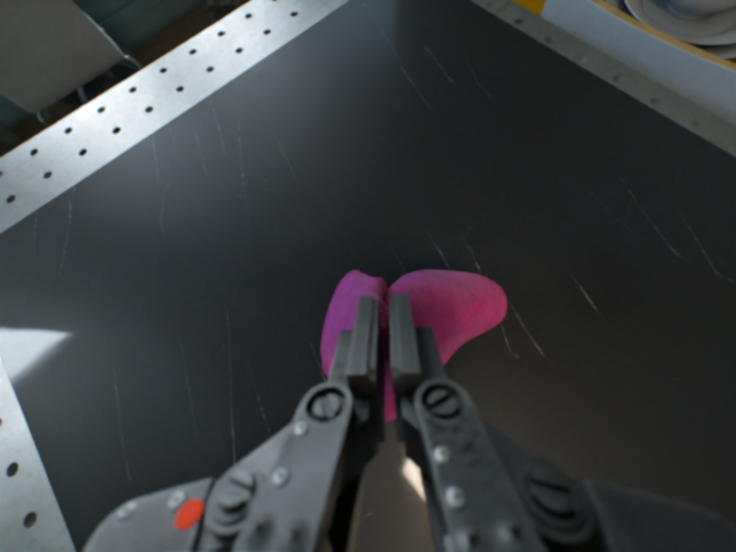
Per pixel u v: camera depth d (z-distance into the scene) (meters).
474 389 0.247
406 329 0.078
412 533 0.221
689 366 0.241
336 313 0.191
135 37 1.622
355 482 0.066
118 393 0.269
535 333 0.257
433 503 0.060
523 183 0.303
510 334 0.259
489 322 0.195
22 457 0.262
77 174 0.355
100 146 0.366
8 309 0.304
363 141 0.334
